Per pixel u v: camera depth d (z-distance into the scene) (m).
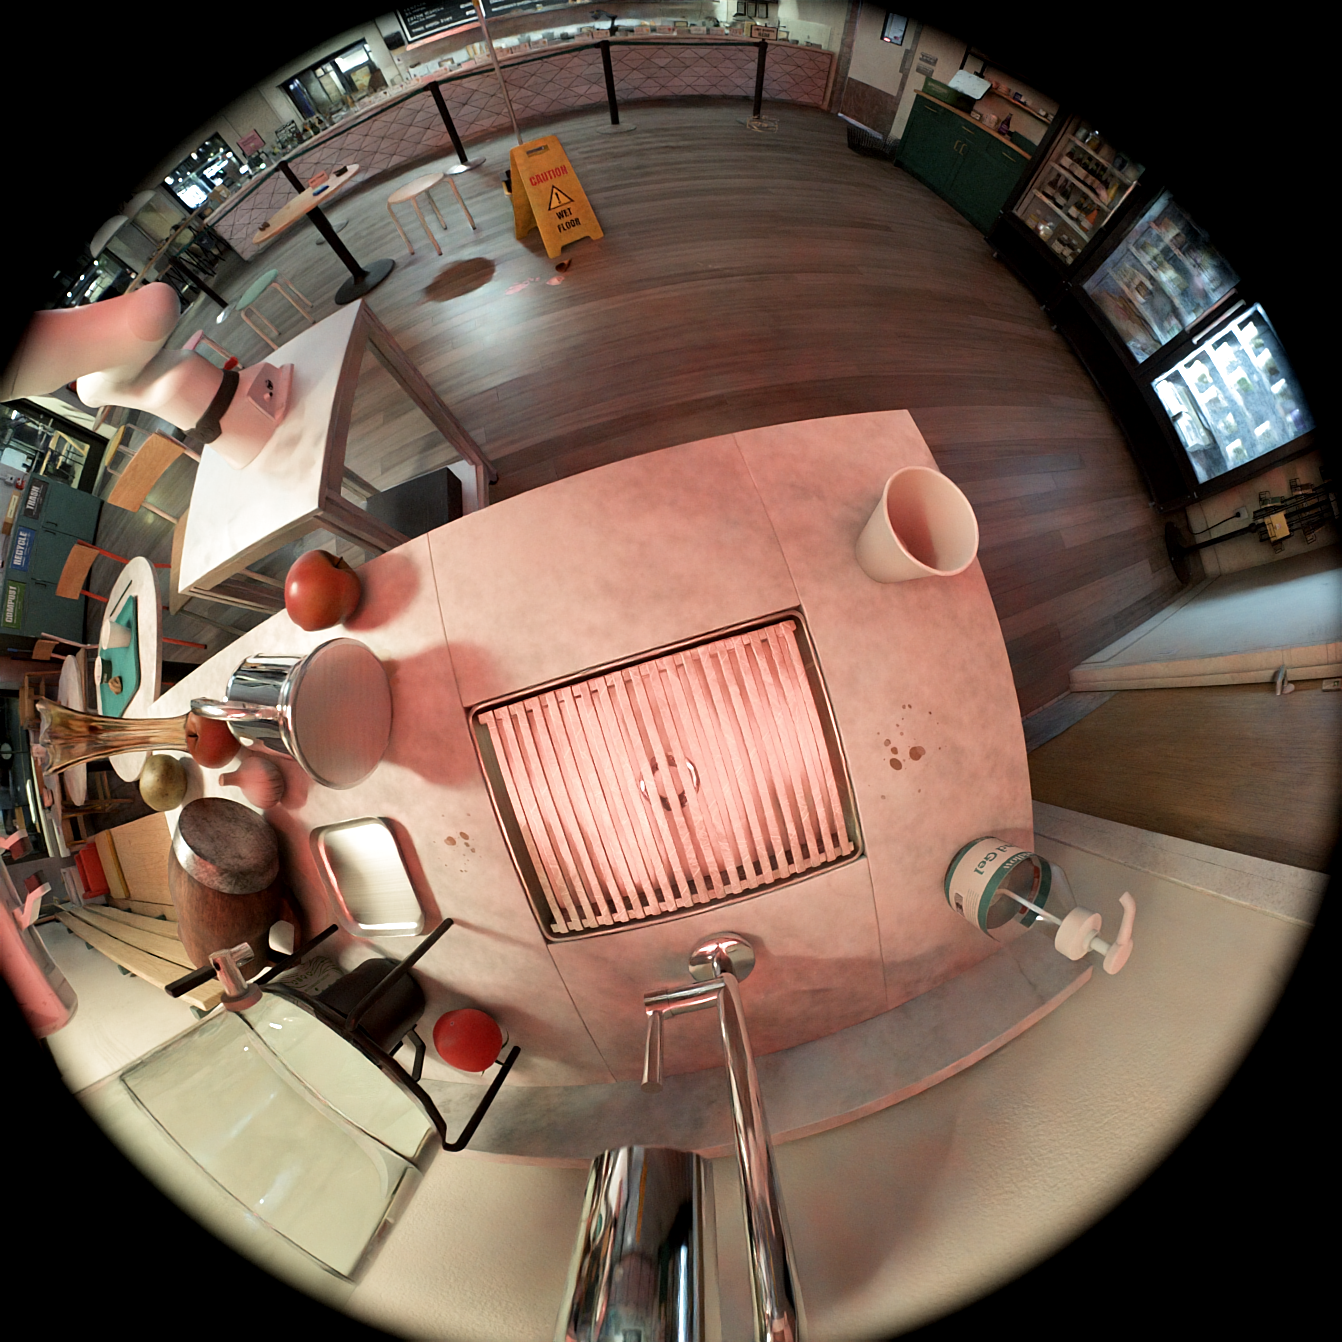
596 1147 0.207
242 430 0.413
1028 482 1.197
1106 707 0.845
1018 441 1.207
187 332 1.678
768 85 1.241
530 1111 0.257
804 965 0.293
